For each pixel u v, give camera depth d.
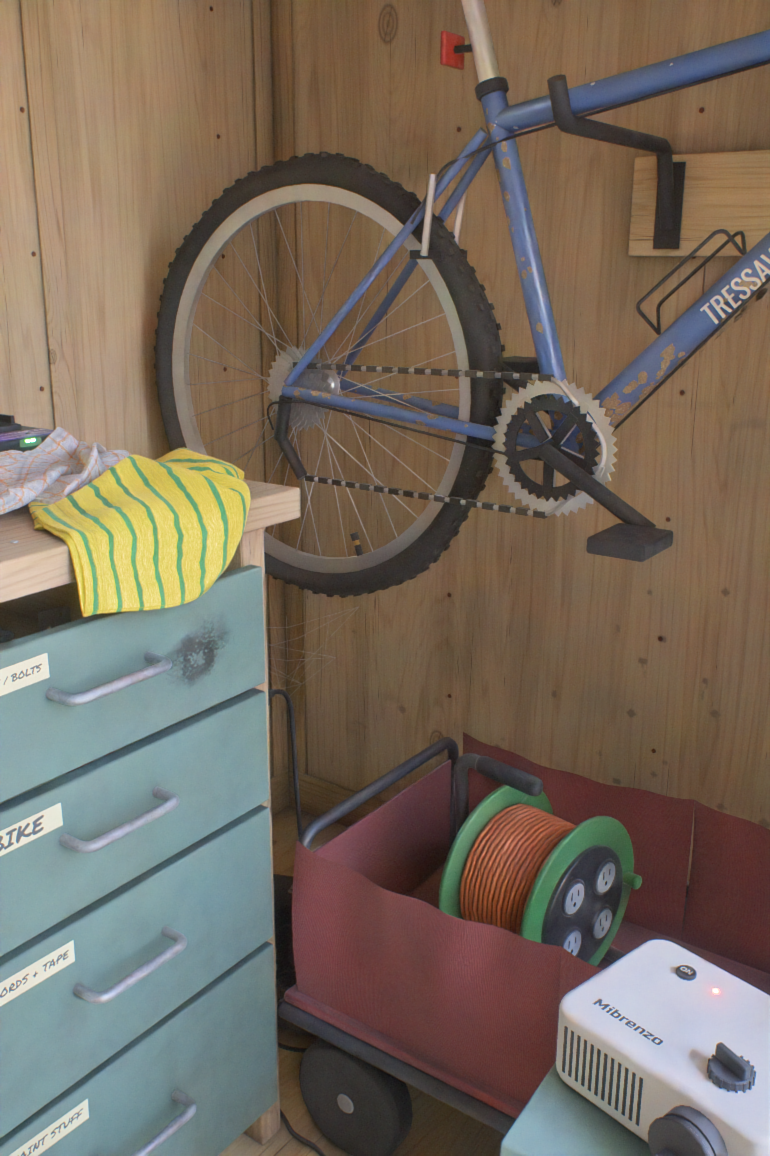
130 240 1.741
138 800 1.107
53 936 1.044
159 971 1.178
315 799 2.293
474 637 1.961
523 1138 0.872
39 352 1.635
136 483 1.099
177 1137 1.253
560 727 1.896
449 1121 1.485
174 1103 1.238
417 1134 1.462
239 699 1.224
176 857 1.182
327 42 1.856
